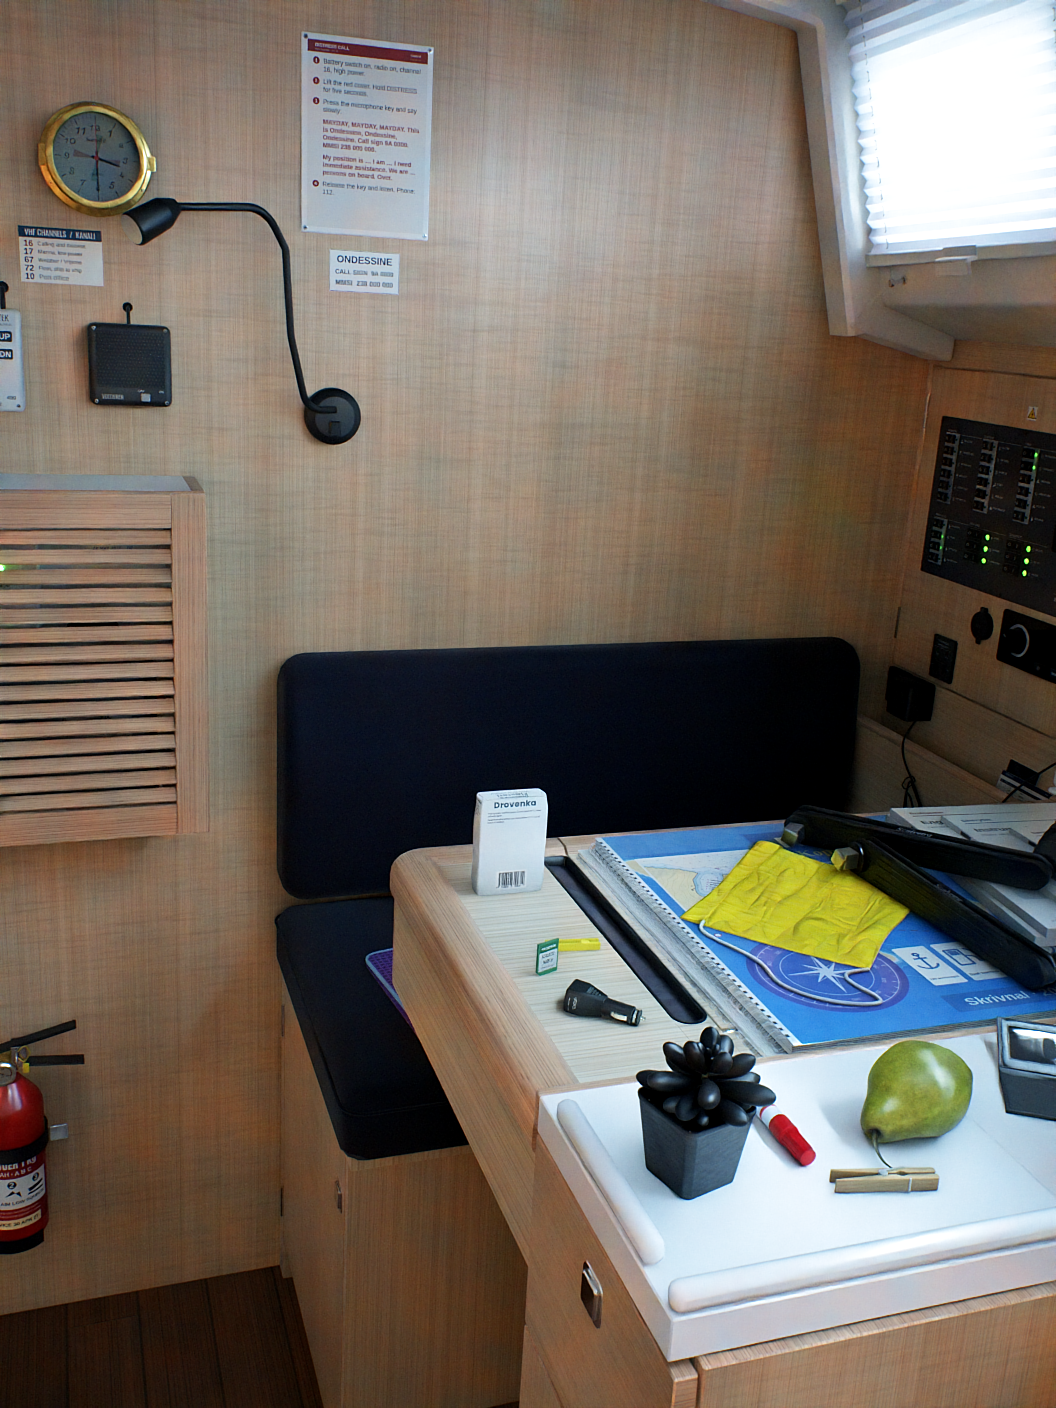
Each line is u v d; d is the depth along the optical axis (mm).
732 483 1992
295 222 1696
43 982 1876
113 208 1594
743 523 2017
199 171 1645
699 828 1577
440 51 1693
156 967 1923
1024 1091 1037
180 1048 1971
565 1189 962
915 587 2094
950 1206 906
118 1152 1987
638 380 1900
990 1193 922
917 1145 969
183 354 1699
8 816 1645
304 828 1845
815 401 1997
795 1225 878
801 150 1879
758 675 2019
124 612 1627
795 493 2030
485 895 1384
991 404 1908
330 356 1756
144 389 1668
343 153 1688
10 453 1668
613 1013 1153
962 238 1651
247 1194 2077
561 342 1849
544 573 1938
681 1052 894
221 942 1944
